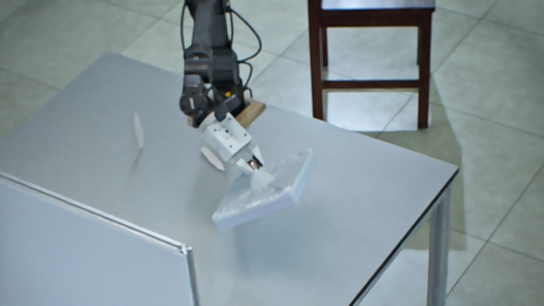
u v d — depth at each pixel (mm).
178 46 5106
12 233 2306
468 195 4330
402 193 3000
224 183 3075
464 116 4643
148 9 5319
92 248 2184
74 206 2161
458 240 4174
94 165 3162
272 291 2798
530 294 3974
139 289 2185
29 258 2330
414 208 2959
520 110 4644
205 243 2926
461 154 4489
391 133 4603
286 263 2858
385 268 2897
